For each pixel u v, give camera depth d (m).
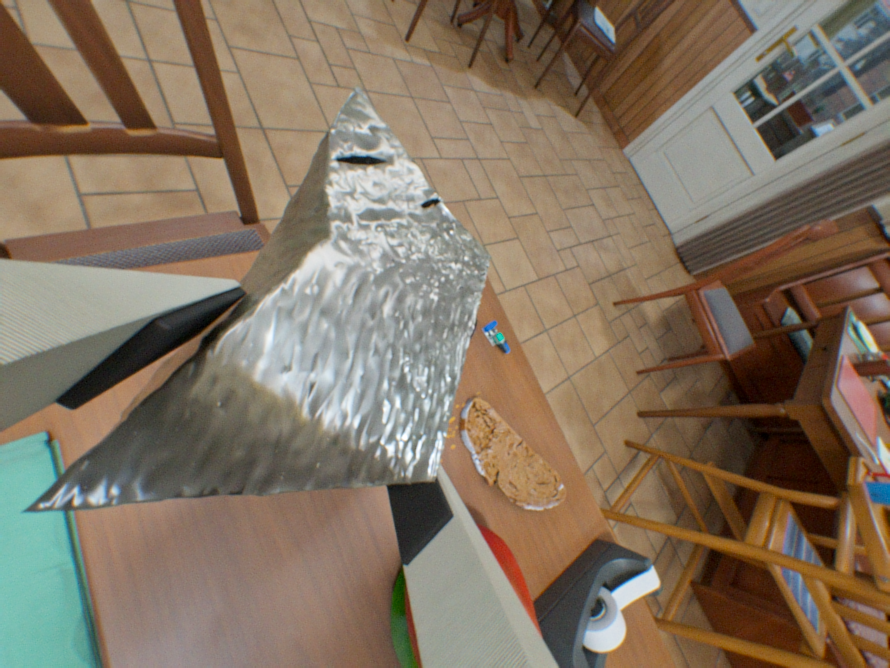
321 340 0.051
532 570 0.327
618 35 2.494
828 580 0.694
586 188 2.189
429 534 0.059
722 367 2.299
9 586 0.171
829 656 1.057
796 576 0.849
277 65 1.259
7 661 0.163
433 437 0.060
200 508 0.222
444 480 0.070
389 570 0.265
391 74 1.578
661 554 1.408
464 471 0.326
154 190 0.907
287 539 0.240
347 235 0.057
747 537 0.867
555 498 0.354
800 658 0.812
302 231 0.062
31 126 0.343
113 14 1.012
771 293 2.009
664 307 2.177
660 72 2.352
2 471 0.182
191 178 0.965
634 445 1.468
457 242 0.072
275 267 0.062
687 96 2.264
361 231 0.058
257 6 1.306
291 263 0.055
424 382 0.061
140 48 1.018
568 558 0.352
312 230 0.059
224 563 0.219
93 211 0.823
